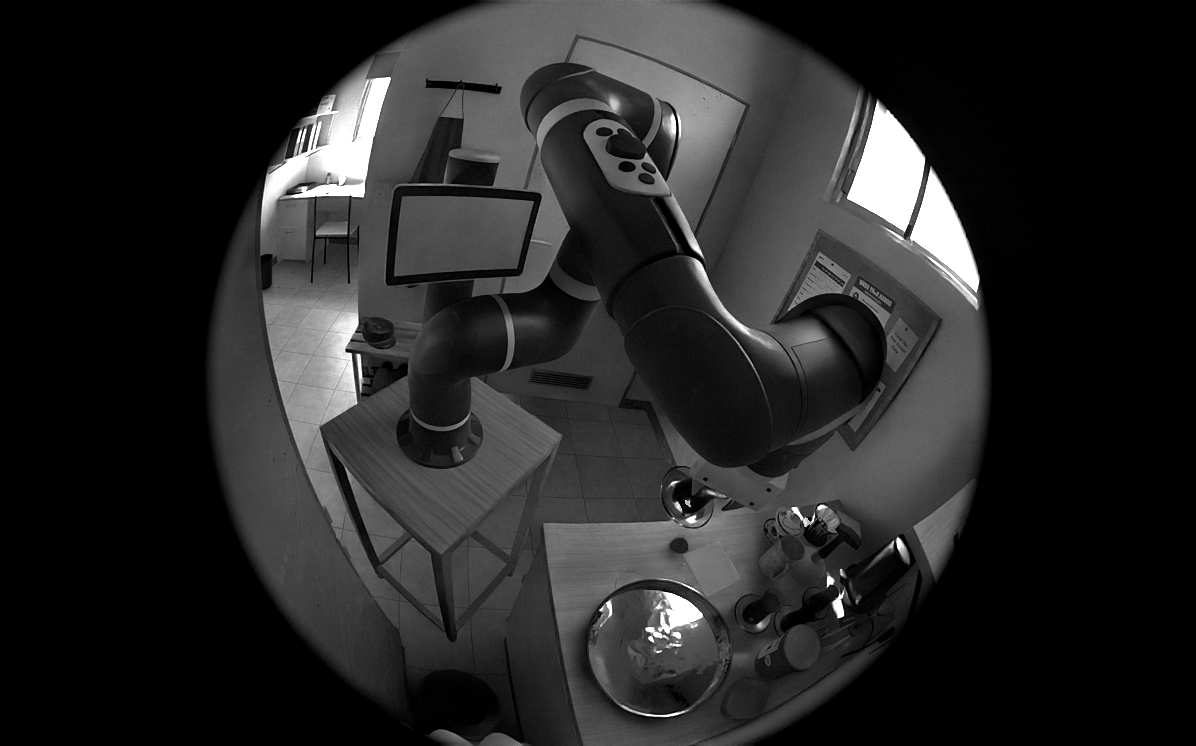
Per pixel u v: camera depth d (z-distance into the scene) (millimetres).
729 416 198
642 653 561
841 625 569
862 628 655
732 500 469
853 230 1132
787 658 486
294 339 2019
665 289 214
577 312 636
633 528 799
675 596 681
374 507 1446
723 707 454
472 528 687
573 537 737
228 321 180
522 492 1823
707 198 1768
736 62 1257
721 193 1755
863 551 910
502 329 574
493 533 1587
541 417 2298
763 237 1662
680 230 227
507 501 1751
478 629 1201
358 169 2859
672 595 682
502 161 1475
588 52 1189
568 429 2290
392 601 1147
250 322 224
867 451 1034
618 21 1078
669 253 217
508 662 1079
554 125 284
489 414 919
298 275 2609
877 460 986
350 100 2270
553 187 294
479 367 585
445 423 716
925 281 826
